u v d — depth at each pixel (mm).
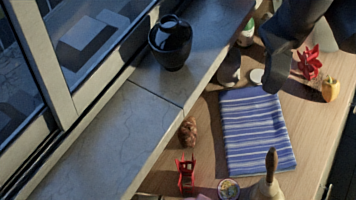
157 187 863
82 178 715
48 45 657
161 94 832
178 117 791
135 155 736
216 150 911
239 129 929
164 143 767
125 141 760
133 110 811
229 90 1003
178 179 871
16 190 699
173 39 805
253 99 984
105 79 823
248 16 995
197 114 988
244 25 988
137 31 877
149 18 905
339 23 777
